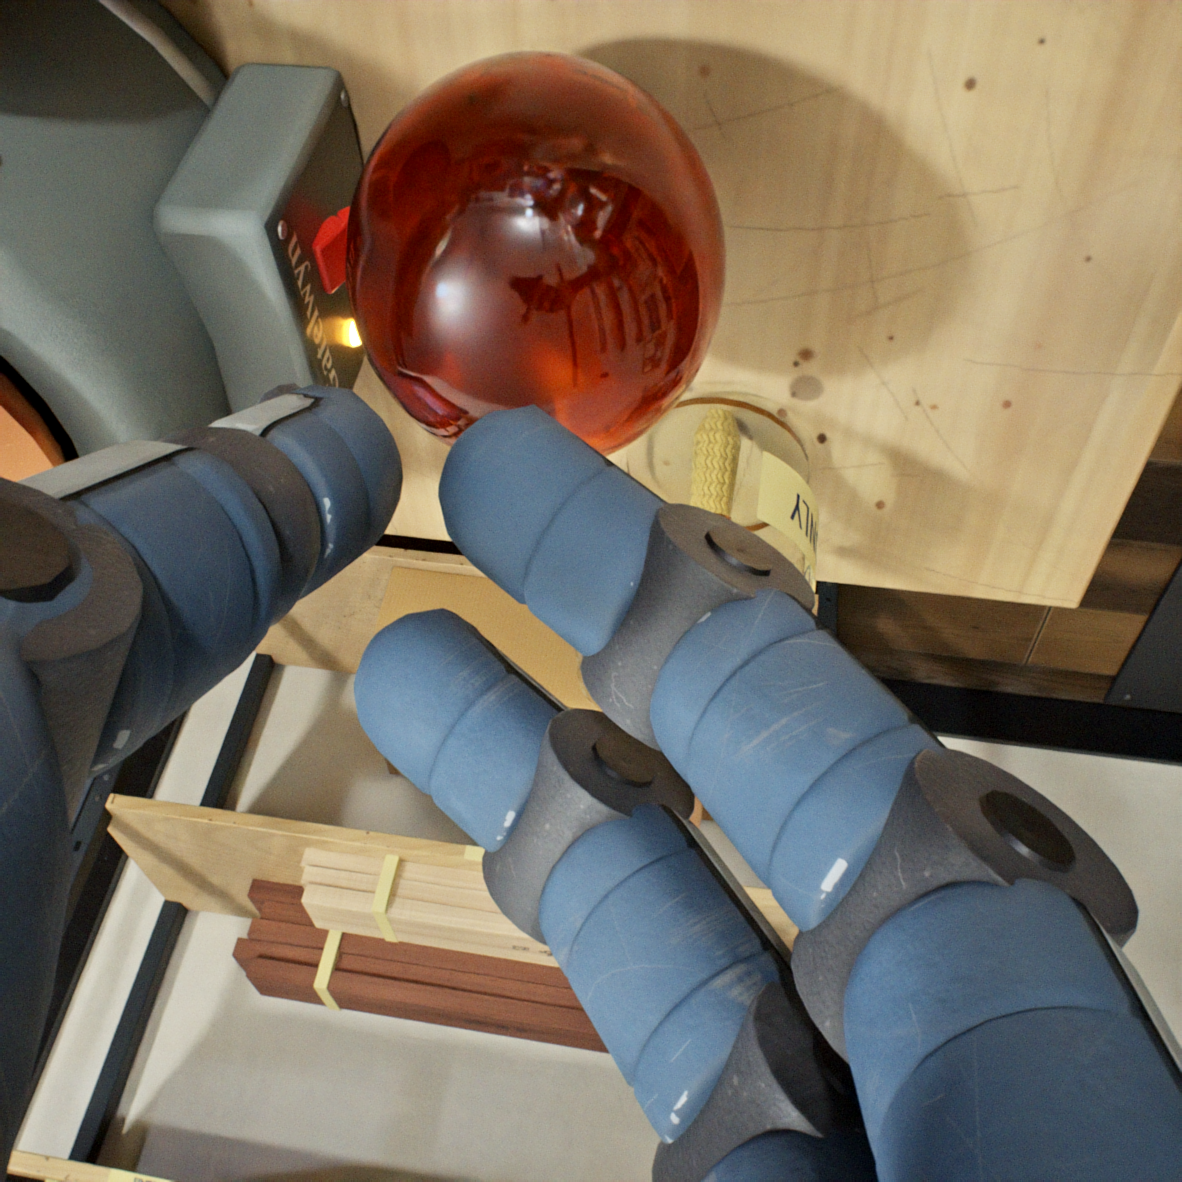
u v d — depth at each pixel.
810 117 0.284
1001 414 0.346
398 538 1.957
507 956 1.541
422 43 0.286
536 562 0.105
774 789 0.086
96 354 0.253
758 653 0.093
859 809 0.082
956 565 0.401
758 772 0.088
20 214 0.239
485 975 1.598
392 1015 1.633
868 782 0.083
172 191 0.265
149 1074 1.723
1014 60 0.264
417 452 0.404
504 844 0.112
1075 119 0.273
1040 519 0.377
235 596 0.089
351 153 0.303
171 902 1.827
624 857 0.102
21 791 0.058
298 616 1.969
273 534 0.095
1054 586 0.401
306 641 2.027
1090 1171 0.055
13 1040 0.051
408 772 0.117
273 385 0.297
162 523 0.083
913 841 0.078
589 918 0.101
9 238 0.236
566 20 0.275
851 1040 0.075
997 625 1.863
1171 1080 0.061
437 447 0.400
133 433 0.268
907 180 0.292
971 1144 0.060
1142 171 0.280
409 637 0.117
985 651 1.921
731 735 0.090
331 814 1.949
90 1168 1.317
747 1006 0.092
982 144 0.281
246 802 1.969
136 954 1.828
